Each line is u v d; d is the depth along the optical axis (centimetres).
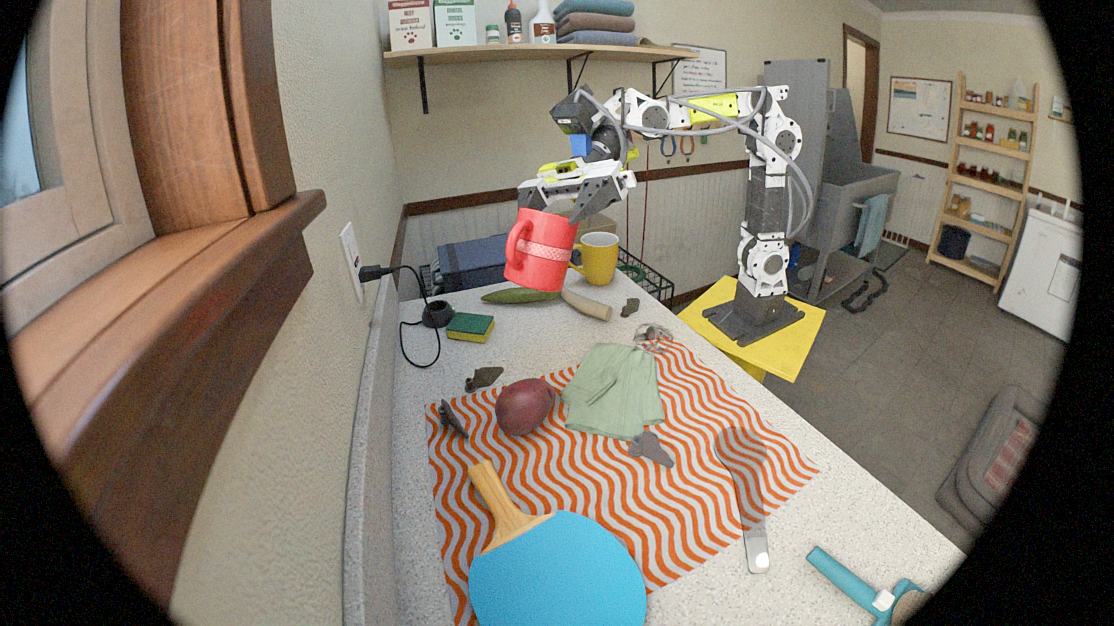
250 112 19.2
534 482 33.1
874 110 250.0
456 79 130.6
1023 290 97.9
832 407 113.5
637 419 39.8
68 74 8.5
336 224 43.0
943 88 180.2
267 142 21.7
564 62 142.7
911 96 215.4
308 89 36.0
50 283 7.3
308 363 25.8
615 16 119.4
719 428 37.0
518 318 66.1
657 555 23.4
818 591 14.6
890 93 236.9
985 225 148.9
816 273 158.6
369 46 86.7
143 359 6.2
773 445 32.5
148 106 15.3
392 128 128.2
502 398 39.1
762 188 51.7
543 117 147.4
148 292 9.7
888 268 212.0
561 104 49.3
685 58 138.9
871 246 154.2
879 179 151.1
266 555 10.5
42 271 6.8
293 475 17.2
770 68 155.7
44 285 6.8
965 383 89.1
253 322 17.0
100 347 5.7
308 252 31.5
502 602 19.2
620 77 153.3
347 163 53.4
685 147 177.8
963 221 167.0
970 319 126.2
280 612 8.5
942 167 197.9
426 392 47.6
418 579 21.8
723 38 165.6
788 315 59.5
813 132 139.8
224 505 9.7
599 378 46.5
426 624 17.5
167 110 16.1
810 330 55.1
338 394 30.6
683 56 133.1
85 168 11.1
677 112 48.0
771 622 13.8
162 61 14.9
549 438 39.1
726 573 19.9
